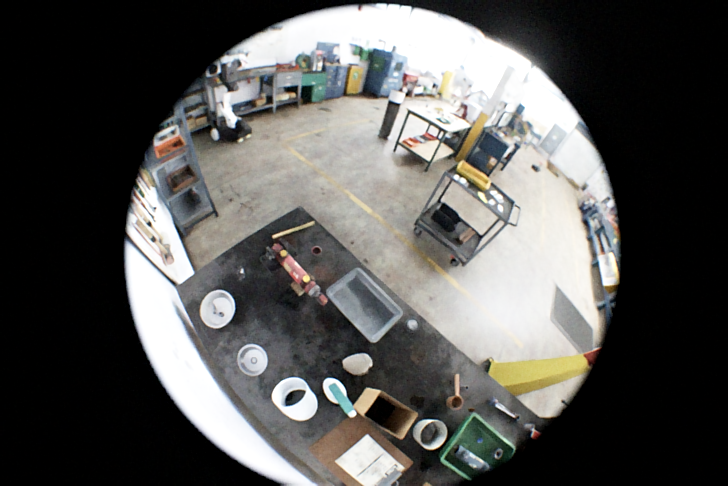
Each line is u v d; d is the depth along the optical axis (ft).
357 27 11.146
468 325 6.236
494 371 4.920
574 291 8.988
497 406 2.185
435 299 6.504
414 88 20.074
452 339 5.846
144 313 1.200
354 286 2.863
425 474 1.607
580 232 14.530
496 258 8.384
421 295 6.467
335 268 2.958
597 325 8.047
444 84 26.023
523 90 13.046
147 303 1.355
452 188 10.537
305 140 9.918
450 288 6.884
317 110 12.679
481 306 6.771
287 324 2.361
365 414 1.977
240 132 8.371
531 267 8.818
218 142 8.492
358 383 2.176
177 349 1.451
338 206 7.712
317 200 7.637
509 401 2.322
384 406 2.074
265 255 2.741
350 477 1.477
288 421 1.729
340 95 14.906
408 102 19.307
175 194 4.327
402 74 16.366
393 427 1.723
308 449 1.588
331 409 1.931
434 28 15.926
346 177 8.802
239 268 2.565
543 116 25.175
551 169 24.212
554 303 7.880
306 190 7.804
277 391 1.680
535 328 6.794
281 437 1.598
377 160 10.199
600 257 10.484
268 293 2.504
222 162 7.695
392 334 2.620
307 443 1.633
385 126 11.330
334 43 11.331
